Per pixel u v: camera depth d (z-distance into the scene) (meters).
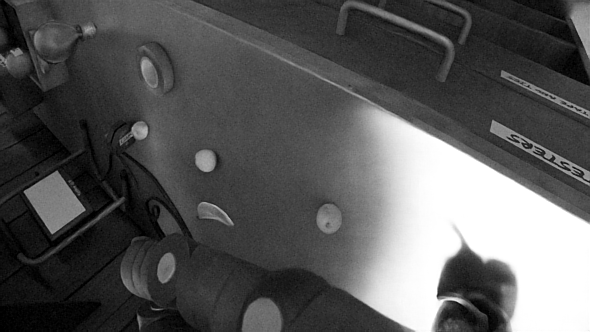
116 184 0.775
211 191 0.481
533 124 0.278
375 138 0.269
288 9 0.390
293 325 0.072
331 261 0.382
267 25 0.347
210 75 0.361
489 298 0.248
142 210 0.733
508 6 0.756
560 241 0.207
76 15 0.508
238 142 0.386
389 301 0.351
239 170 0.411
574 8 0.734
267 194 0.398
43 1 0.545
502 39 0.634
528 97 0.323
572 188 0.216
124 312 0.661
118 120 0.585
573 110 0.313
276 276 0.087
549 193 0.207
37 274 0.683
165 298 0.104
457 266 0.274
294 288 0.081
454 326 0.238
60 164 0.719
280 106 0.318
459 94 0.295
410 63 0.327
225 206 0.476
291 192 0.368
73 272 0.702
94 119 0.671
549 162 0.238
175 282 0.105
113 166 0.726
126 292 0.692
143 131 0.498
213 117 0.394
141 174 0.632
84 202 0.678
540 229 0.213
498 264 0.247
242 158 0.395
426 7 0.702
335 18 0.389
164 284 0.108
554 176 0.227
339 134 0.290
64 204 0.658
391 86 0.286
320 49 0.319
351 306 0.075
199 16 0.338
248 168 0.397
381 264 0.332
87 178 0.903
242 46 0.312
